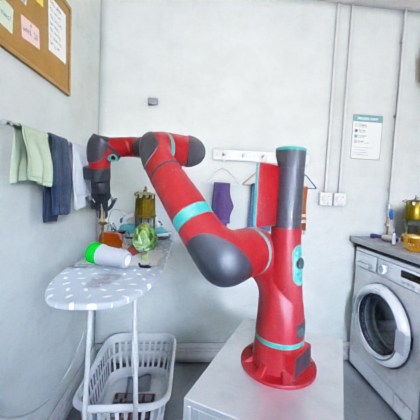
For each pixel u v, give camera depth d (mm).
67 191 1144
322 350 866
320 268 1962
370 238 1877
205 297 1899
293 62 1850
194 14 1771
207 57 1796
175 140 840
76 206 1243
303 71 1860
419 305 1384
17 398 1013
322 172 1918
